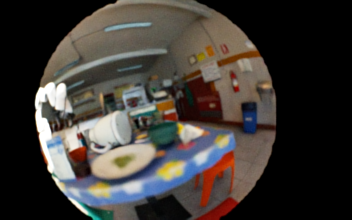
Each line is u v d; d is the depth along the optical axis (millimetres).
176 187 977
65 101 364
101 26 1433
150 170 251
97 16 917
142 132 686
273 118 783
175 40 3107
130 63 4588
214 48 1887
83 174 228
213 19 1260
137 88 2260
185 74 3357
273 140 543
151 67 5930
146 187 212
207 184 568
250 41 645
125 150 400
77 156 325
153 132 355
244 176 627
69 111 366
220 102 2287
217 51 1853
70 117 368
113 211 642
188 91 3393
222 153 288
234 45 1292
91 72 3877
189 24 2112
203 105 2929
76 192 149
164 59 4305
